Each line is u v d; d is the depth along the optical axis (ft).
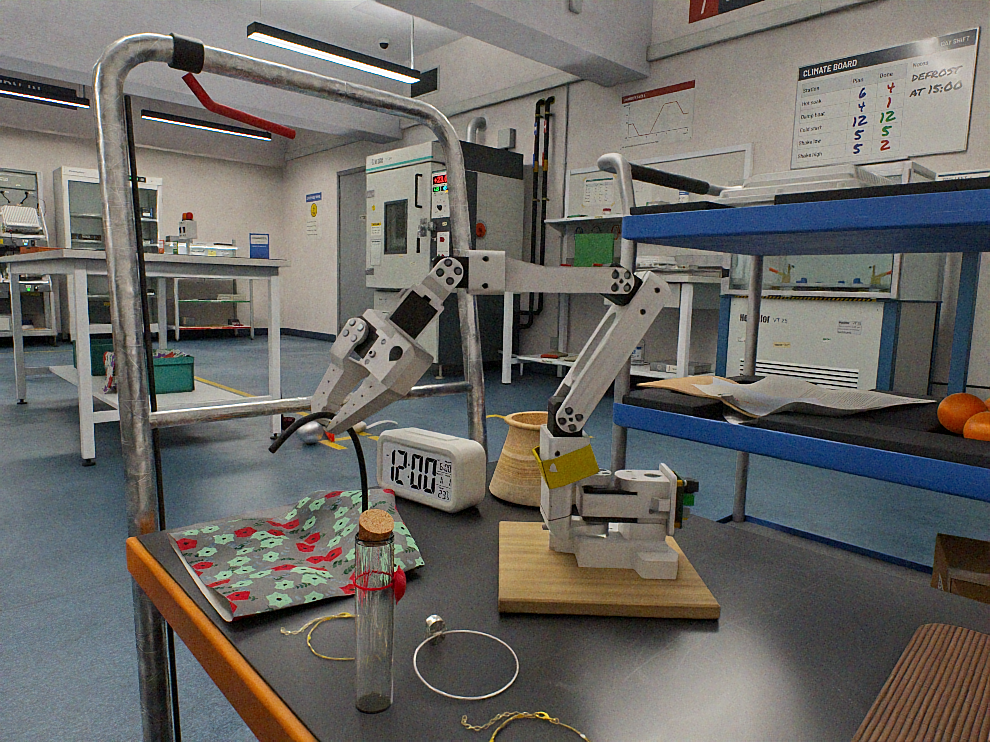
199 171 27.824
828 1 12.672
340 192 26.644
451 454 2.255
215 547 1.938
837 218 3.007
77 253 8.095
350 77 21.672
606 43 14.659
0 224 22.149
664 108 15.589
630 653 1.447
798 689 1.331
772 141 13.793
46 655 4.253
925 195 2.750
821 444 3.122
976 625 1.612
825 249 4.179
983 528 7.095
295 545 1.941
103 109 2.140
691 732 1.192
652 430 3.811
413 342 1.643
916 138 11.852
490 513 2.322
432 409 13.130
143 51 2.233
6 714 3.671
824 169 3.539
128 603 4.962
